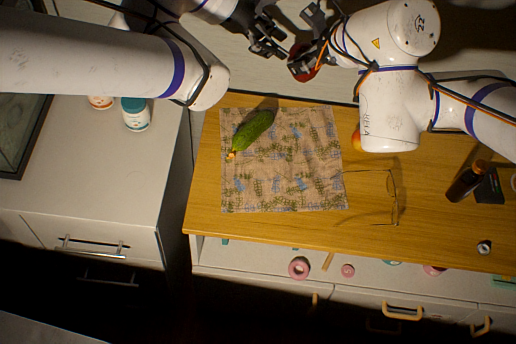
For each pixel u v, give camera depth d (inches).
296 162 50.34
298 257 58.07
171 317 71.52
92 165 47.81
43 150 48.25
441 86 32.10
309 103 54.18
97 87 27.55
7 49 22.16
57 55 24.37
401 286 57.25
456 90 33.98
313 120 53.06
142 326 70.68
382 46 33.13
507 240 47.79
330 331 72.06
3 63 22.21
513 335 63.85
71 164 47.71
